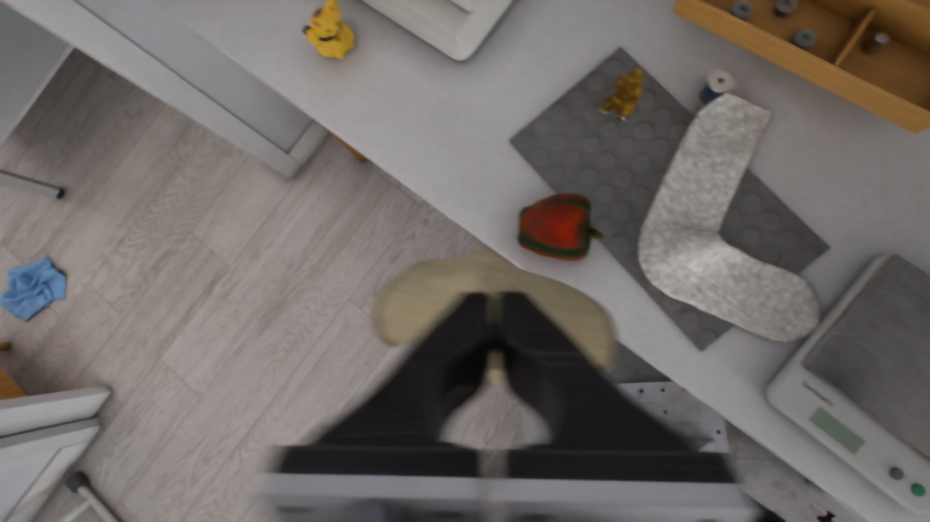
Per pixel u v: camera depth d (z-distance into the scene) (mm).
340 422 106
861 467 471
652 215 547
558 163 579
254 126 1210
